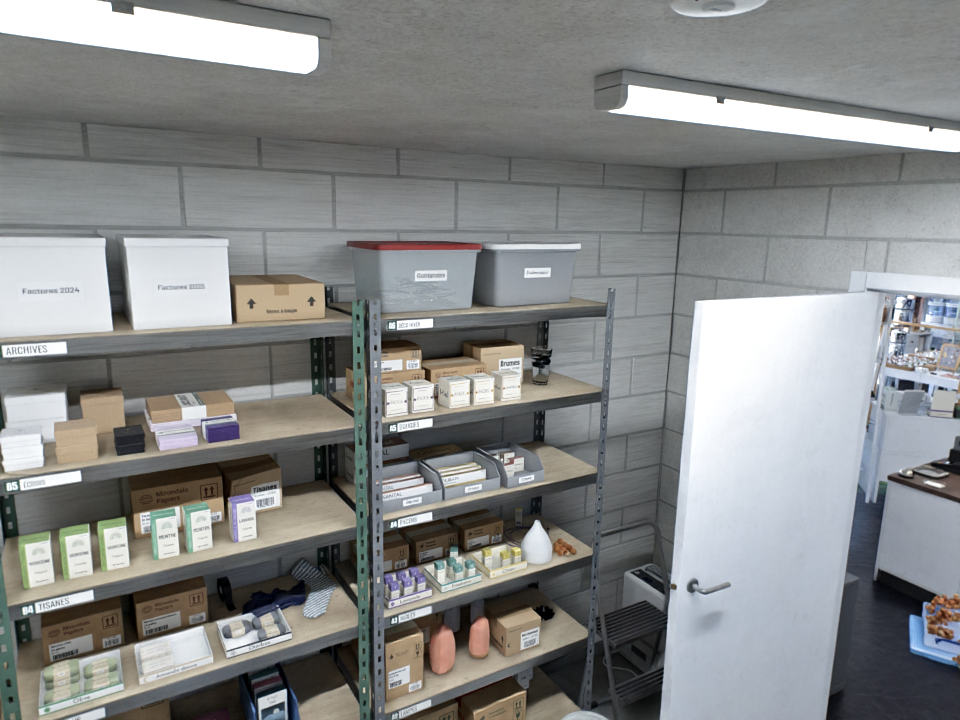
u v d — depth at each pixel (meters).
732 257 3.063
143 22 0.777
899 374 7.066
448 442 2.864
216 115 1.767
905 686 3.414
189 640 2.190
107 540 1.899
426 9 0.827
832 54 1.020
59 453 1.774
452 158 2.622
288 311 2.036
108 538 1.899
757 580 2.503
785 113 1.353
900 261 2.449
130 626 2.263
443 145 2.366
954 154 2.277
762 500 2.425
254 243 2.307
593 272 3.089
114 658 2.062
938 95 1.336
